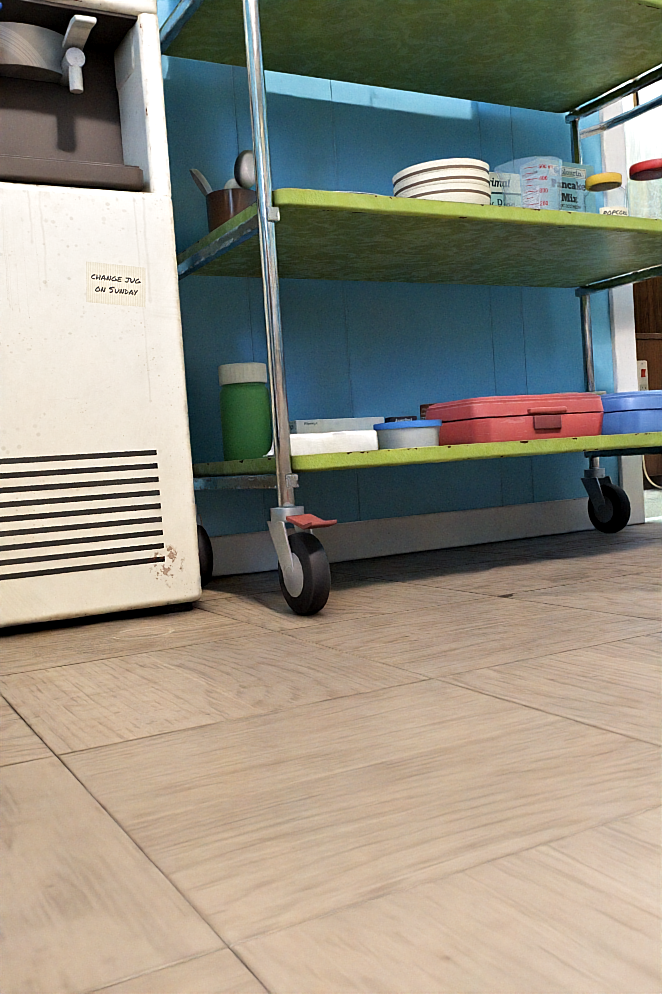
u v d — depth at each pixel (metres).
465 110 1.845
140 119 1.220
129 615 1.242
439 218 1.268
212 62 1.596
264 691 0.774
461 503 1.848
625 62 1.657
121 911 0.401
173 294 1.214
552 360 1.954
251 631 1.058
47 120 1.247
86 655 0.983
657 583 1.204
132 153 1.260
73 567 1.156
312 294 1.690
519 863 0.421
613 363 2.029
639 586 1.190
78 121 1.266
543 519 1.931
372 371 1.750
